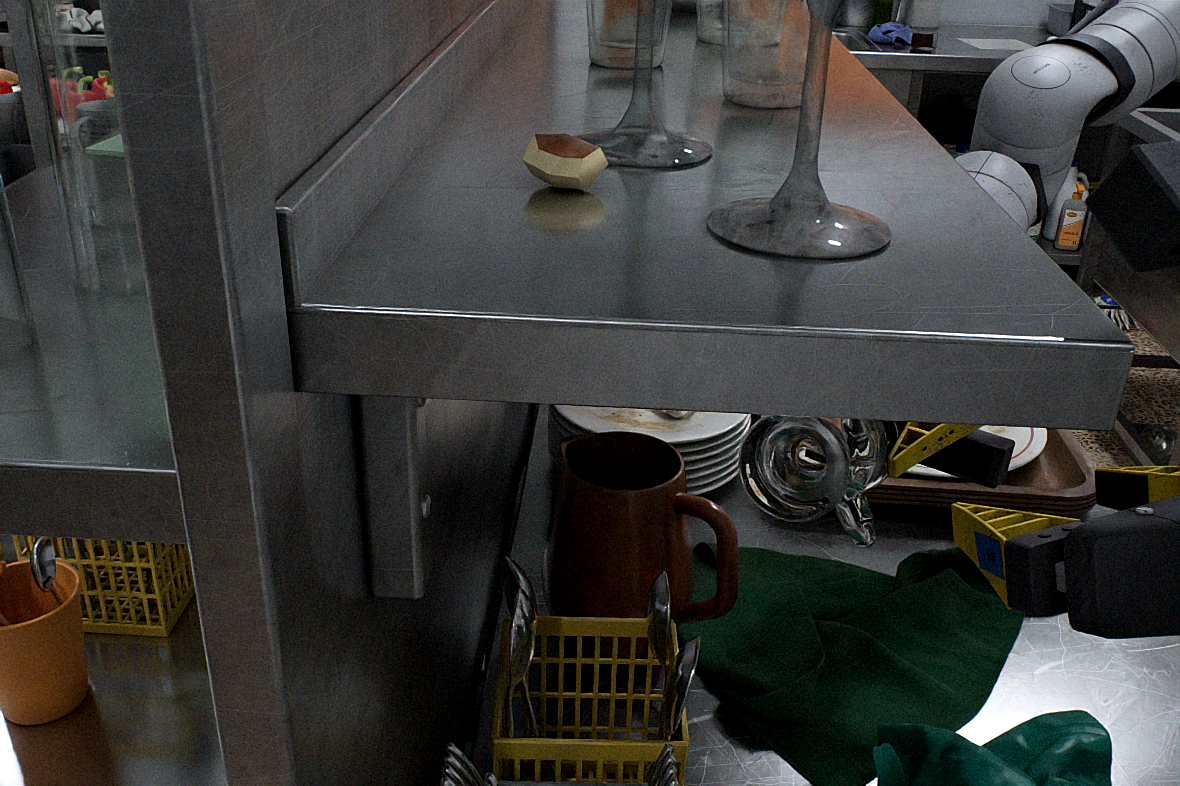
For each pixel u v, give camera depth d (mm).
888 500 1063
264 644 328
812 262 374
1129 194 325
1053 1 4215
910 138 541
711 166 483
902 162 499
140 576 858
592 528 798
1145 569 354
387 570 465
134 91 256
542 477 1123
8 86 2448
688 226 406
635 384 333
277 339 313
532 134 526
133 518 365
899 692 847
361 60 417
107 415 387
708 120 564
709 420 1080
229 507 306
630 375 332
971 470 733
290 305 327
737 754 788
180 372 288
